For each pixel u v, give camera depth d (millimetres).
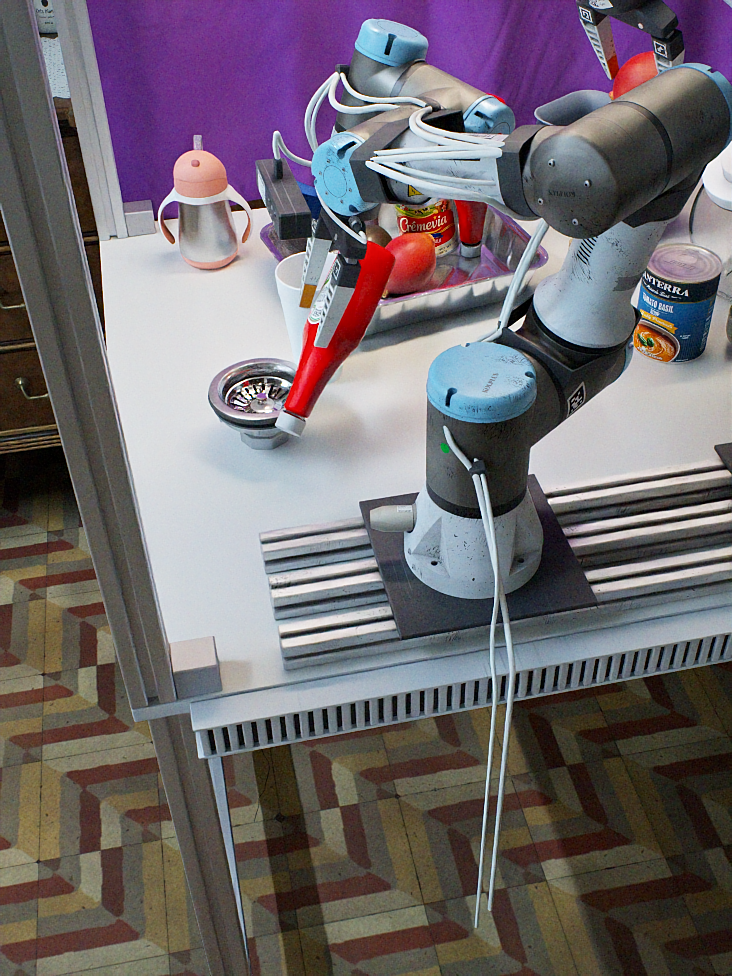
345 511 1156
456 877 1807
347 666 1003
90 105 1472
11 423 2228
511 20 1559
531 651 1015
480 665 1004
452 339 1384
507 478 949
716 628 1029
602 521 1091
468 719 2039
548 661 1005
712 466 1148
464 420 904
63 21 1390
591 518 1133
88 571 2344
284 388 1241
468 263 1517
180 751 1055
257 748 993
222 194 1461
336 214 1057
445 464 946
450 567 996
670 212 850
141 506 1169
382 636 996
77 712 2072
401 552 1057
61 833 1885
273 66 1539
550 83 1654
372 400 1295
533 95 1657
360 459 1217
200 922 1243
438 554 1016
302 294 1175
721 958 1697
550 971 1689
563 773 1948
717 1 1619
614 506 1133
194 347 1385
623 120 762
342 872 1818
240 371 1238
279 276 1260
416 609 1003
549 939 1726
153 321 1431
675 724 2019
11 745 2021
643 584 1027
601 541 1070
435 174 823
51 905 1788
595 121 760
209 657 968
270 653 1016
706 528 1086
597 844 1845
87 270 724
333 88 984
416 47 976
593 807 1897
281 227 1013
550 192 769
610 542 1071
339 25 1536
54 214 668
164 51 1485
